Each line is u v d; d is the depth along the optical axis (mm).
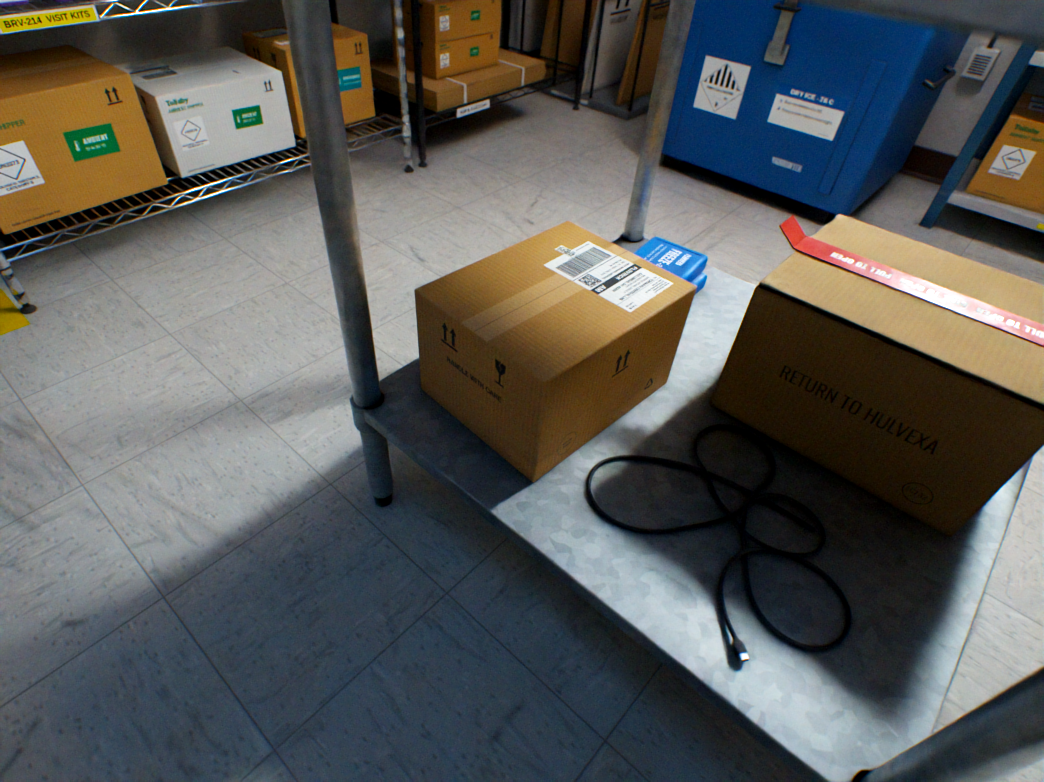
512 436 772
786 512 766
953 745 439
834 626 664
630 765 779
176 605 908
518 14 2643
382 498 1037
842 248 829
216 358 1316
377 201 1878
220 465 1104
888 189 2102
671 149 2088
